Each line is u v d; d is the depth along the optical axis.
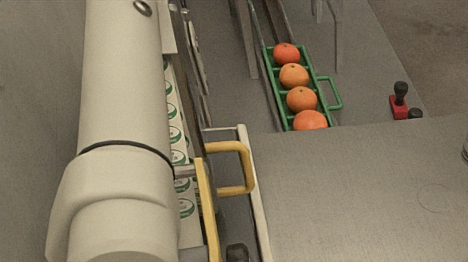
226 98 0.962
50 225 0.189
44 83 0.506
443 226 0.638
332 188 0.655
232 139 0.629
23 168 0.420
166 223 0.182
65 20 0.622
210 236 0.323
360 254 0.589
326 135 0.724
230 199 0.564
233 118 0.927
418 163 0.712
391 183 0.677
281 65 0.977
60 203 0.177
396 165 0.703
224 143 0.407
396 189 0.671
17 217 0.393
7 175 0.392
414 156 0.721
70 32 0.630
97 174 0.177
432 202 0.664
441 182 0.692
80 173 0.178
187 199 0.354
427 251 0.607
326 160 0.689
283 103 0.922
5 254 0.365
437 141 0.751
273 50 0.972
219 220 0.543
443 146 0.745
